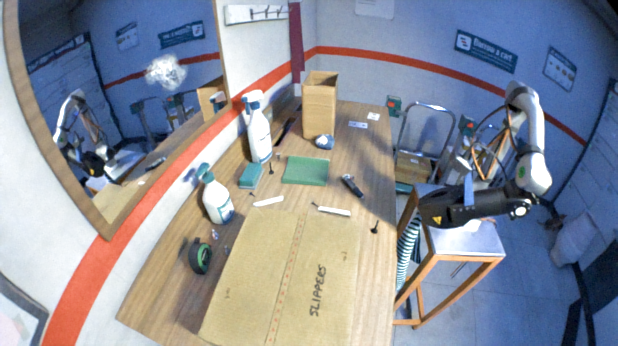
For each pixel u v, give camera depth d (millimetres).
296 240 480
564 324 1026
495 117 1516
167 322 471
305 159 814
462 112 1630
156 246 499
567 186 1466
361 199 708
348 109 1152
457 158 367
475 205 420
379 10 1188
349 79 1749
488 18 868
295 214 524
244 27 604
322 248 467
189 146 563
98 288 341
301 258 452
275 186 752
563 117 1087
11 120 103
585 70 551
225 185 764
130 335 432
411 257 724
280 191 736
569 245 1168
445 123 1779
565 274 1316
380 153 872
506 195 381
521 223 1744
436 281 1436
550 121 1214
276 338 357
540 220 1767
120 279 403
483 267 673
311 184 750
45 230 214
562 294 1200
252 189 741
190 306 500
